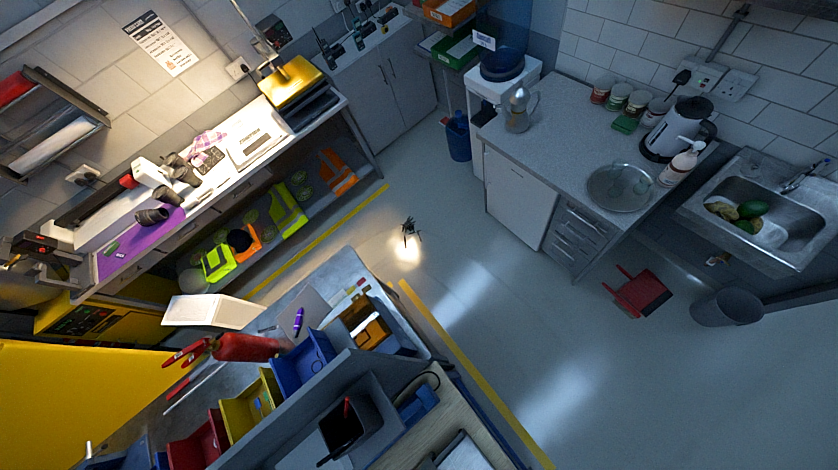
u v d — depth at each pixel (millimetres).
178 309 2010
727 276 1571
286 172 2787
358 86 2232
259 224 2581
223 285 2375
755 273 1431
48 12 1395
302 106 1783
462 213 2346
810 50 839
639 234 1885
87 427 1541
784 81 921
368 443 560
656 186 1147
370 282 1326
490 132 1478
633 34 1165
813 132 945
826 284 1196
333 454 474
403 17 2182
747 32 914
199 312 1954
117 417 1663
